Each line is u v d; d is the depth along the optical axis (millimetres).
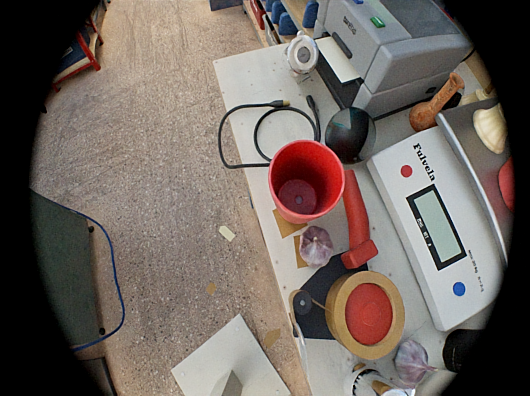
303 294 285
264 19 1480
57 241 893
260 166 394
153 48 1733
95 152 1400
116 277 1148
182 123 1490
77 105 1531
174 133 1462
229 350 1059
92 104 1533
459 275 299
